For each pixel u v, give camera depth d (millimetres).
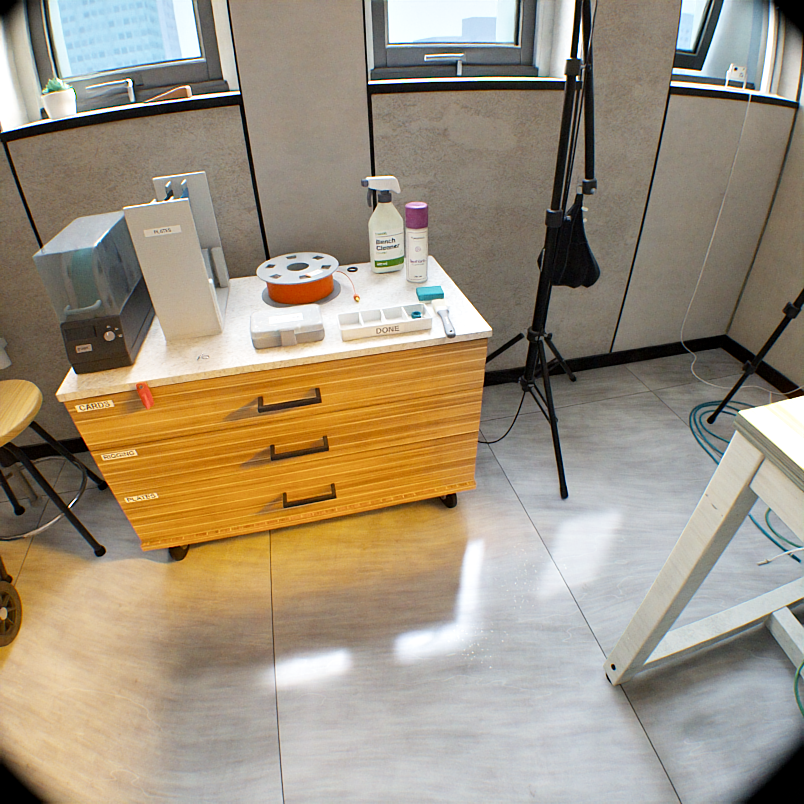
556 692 970
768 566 1172
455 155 1358
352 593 1187
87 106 1215
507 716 937
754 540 1244
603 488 1438
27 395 1136
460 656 1048
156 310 953
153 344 988
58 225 1215
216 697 980
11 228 1184
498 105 1299
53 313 1348
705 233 1705
